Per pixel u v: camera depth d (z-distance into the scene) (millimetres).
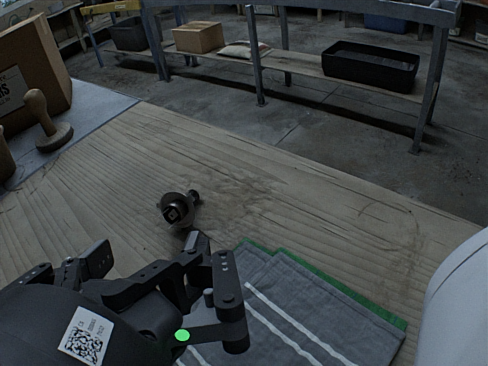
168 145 458
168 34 4235
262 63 2063
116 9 2602
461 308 64
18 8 3555
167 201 326
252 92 2399
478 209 1268
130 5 2432
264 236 311
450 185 1412
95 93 672
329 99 2179
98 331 76
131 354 79
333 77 1777
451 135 1708
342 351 209
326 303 243
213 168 403
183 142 458
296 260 282
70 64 4057
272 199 349
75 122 573
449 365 56
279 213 332
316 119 2000
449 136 1704
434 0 1347
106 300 111
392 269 261
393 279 253
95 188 404
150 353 88
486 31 2640
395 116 1926
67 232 346
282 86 2418
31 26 491
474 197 1326
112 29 2899
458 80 2239
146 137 484
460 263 75
